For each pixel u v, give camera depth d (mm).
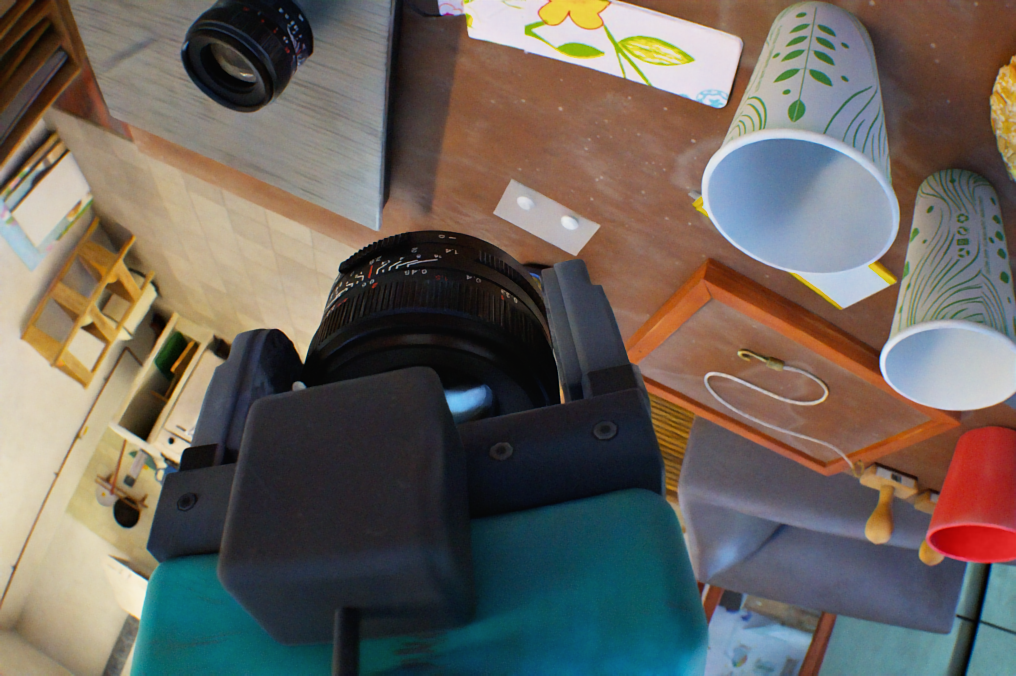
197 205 2721
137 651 99
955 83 268
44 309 3279
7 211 2623
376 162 475
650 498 106
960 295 264
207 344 4314
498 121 446
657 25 326
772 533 1353
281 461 97
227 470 129
